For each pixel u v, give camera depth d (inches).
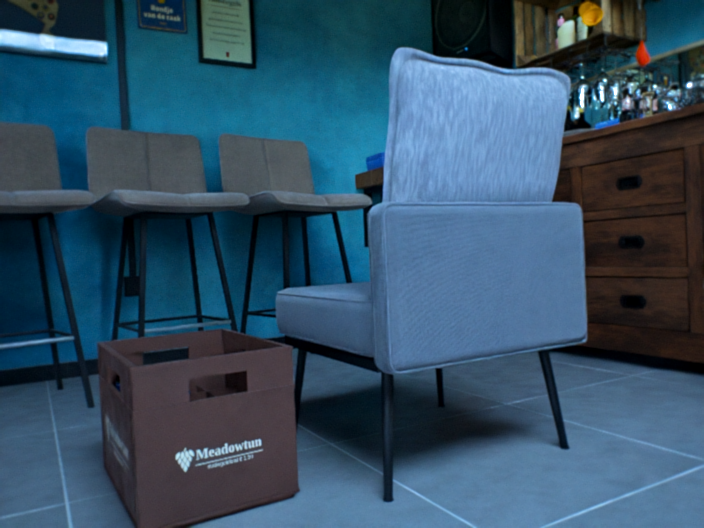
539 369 86.87
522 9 114.00
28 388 90.28
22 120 94.10
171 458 39.87
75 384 91.61
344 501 43.80
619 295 86.73
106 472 50.83
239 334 53.21
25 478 51.67
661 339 81.39
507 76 49.35
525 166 49.75
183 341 55.59
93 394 83.98
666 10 98.72
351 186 123.82
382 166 116.24
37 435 64.74
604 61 104.18
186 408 40.42
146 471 39.01
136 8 102.75
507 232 46.26
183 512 40.27
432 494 44.33
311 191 108.93
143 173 93.91
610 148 86.92
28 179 85.35
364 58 125.55
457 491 44.66
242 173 100.31
